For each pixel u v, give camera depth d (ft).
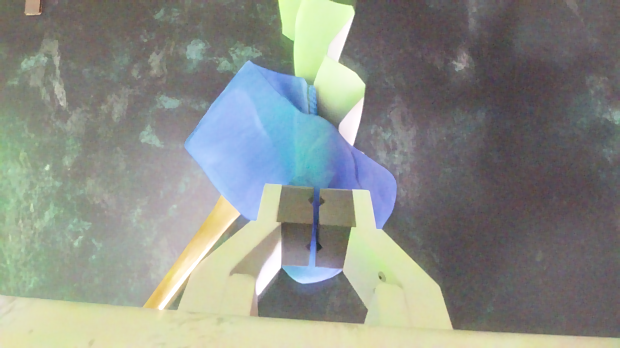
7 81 0.727
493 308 0.647
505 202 0.695
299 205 0.294
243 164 0.672
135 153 0.698
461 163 0.712
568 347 0.174
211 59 0.752
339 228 0.279
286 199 0.300
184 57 0.751
